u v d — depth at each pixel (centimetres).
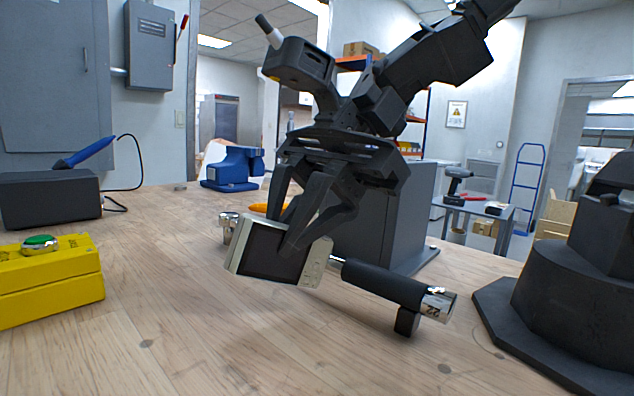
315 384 19.5
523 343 22.9
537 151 369.0
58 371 17.9
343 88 265.0
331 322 27.1
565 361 20.8
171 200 67.9
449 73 26.8
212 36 530.7
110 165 139.0
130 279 31.1
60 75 113.6
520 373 20.7
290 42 19.9
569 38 325.3
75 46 115.1
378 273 26.7
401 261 39.1
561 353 21.7
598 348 20.3
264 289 32.2
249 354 22.0
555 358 21.1
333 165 23.9
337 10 257.8
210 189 83.3
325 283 34.6
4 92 102.4
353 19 278.0
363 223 38.0
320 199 22.7
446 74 26.9
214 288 31.4
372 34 307.9
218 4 384.5
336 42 267.0
